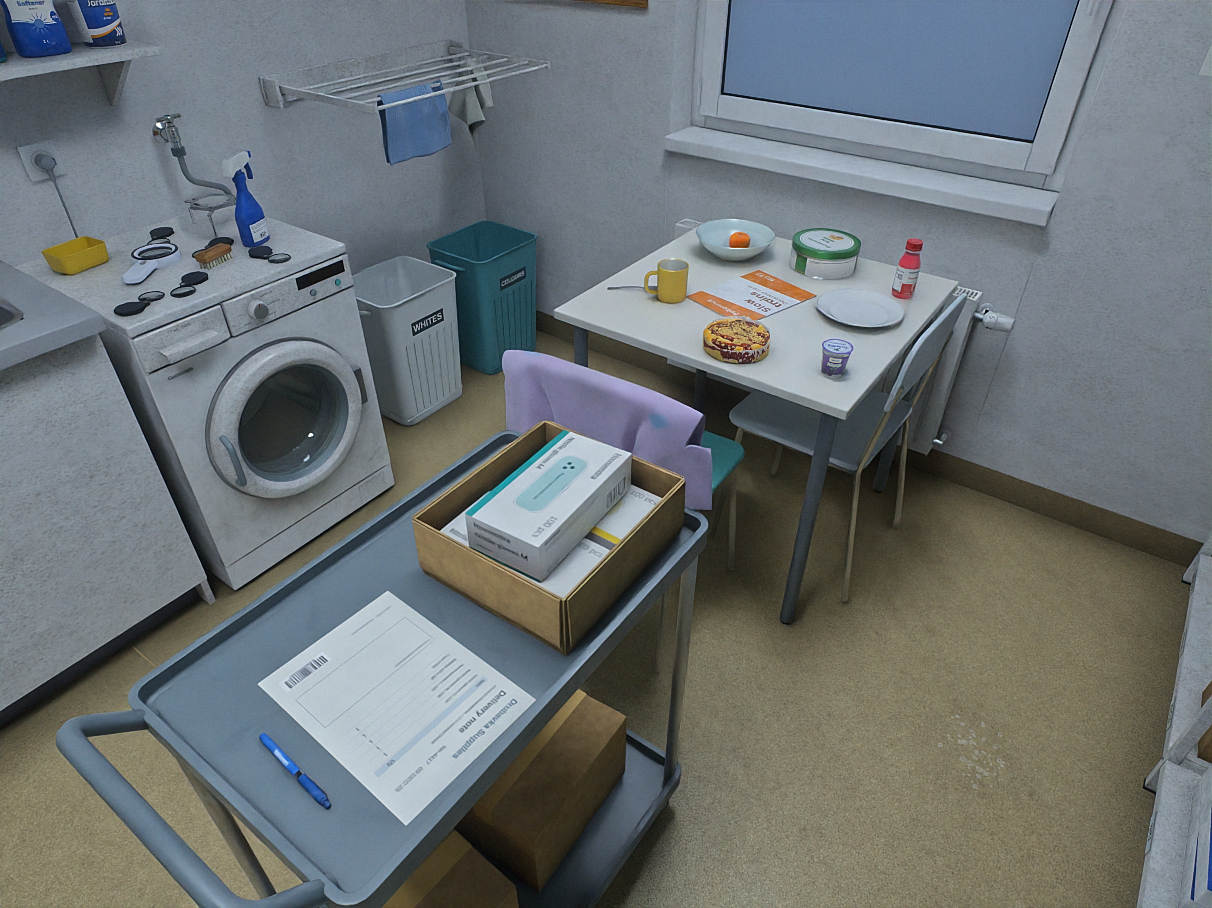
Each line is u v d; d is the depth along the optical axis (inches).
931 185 85.64
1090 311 83.20
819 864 63.47
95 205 82.08
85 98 77.89
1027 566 90.61
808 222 97.04
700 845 64.68
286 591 43.75
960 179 87.31
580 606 39.56
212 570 87.72
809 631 82.84
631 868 63.18
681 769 70.13
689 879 62.51
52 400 64.24
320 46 95.93
